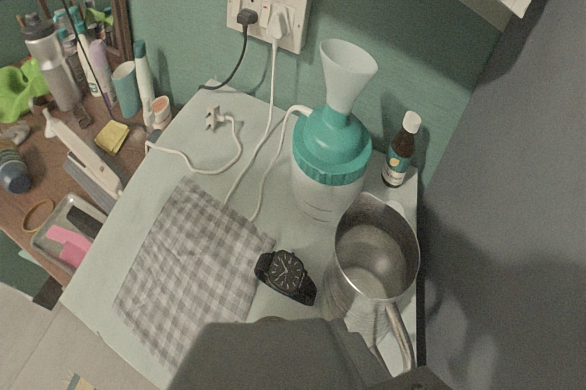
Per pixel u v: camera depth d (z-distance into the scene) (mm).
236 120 318
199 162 236
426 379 59
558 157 193
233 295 192
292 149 259
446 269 344
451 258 338
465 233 318
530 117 243
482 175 314
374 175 437
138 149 208
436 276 371
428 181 563
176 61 277
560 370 134
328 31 346
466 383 225
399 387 55
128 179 169
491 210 274
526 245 205
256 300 210
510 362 180
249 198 270
